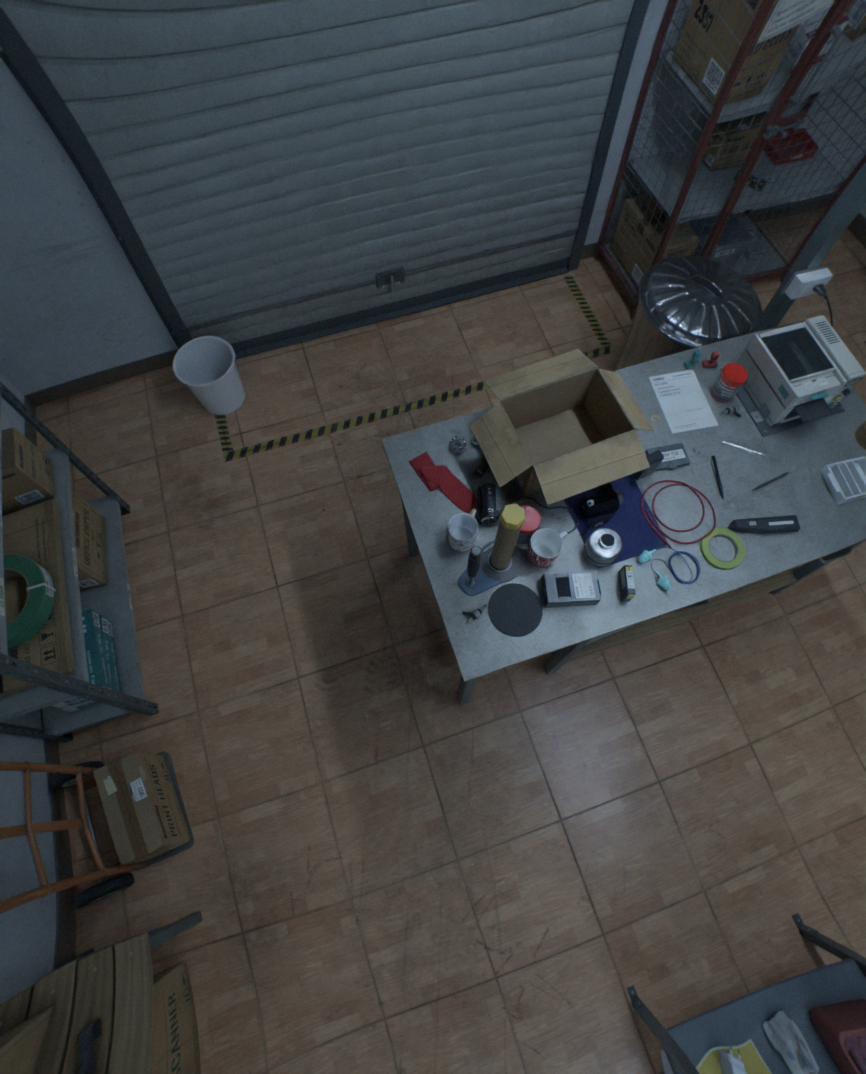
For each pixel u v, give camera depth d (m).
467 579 1.523
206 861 2.017
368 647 2.315
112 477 2.617
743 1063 1.574
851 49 2.127
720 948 1.906
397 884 1.995
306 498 2.576
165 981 1.736
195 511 2.550
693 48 2.073
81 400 2.783
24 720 2.013
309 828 2.064
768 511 1.610
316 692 2.248
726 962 1.891
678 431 1.709
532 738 2.183
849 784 2.108
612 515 1.582
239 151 2.011
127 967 1.508
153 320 2.595
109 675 2.065
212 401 2.630
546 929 1.938
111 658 2.122
